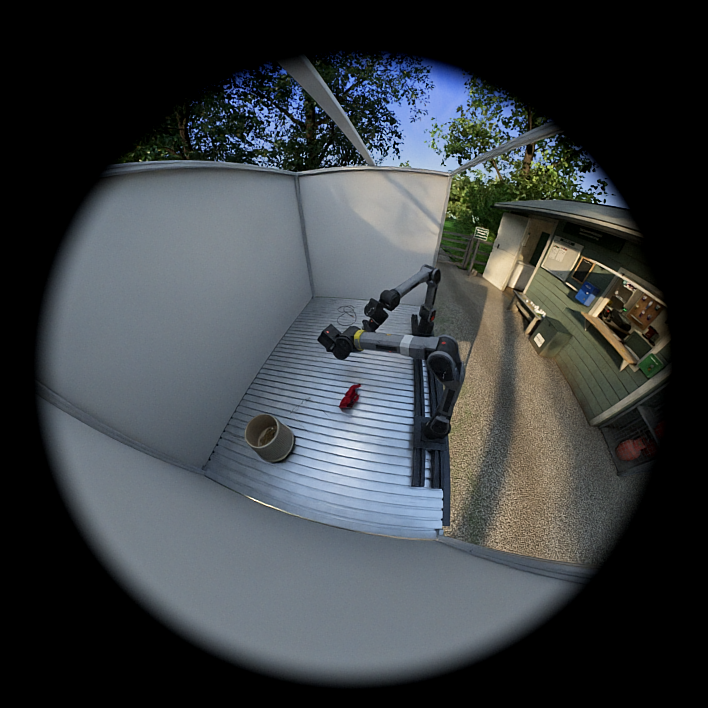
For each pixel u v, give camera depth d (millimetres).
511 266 3429
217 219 476
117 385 280
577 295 1611
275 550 181
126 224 214
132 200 201
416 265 1158
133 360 321
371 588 130
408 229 984
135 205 213
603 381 1274
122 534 60
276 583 104
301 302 1325
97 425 220
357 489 584
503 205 2882
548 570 105
